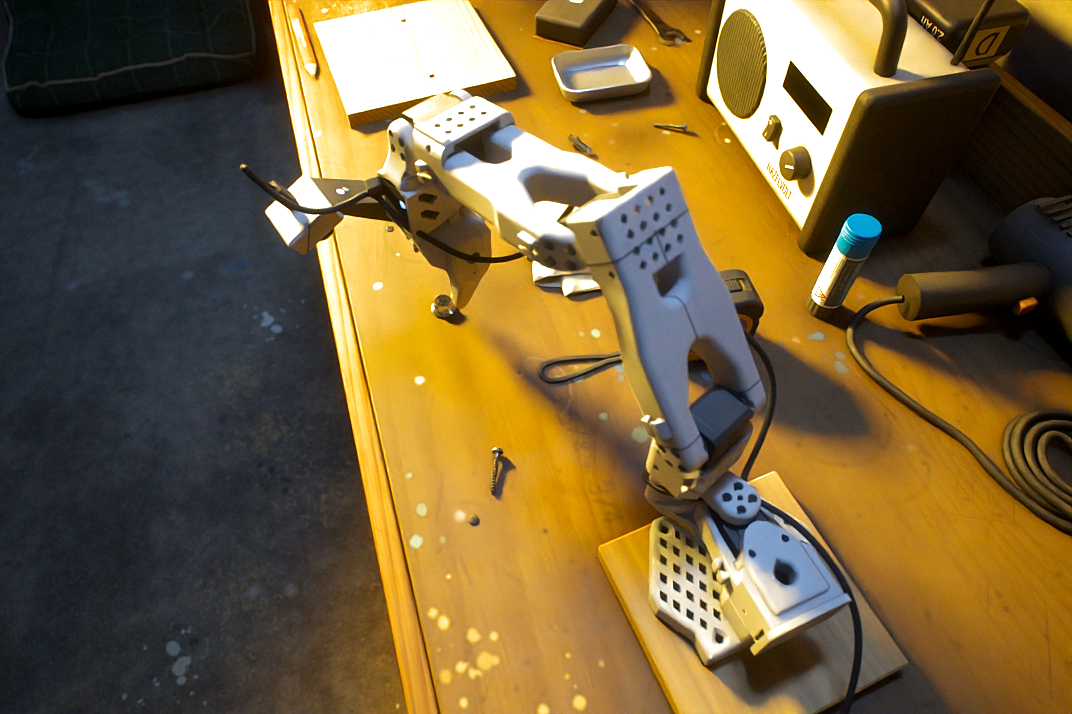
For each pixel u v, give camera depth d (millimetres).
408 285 594
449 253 442
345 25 806
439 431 511
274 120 2233
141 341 1721
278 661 1287
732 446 368
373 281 597
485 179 353
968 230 625
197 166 2105
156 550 1412
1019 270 531
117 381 1653
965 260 604
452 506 477
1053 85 613
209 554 1406
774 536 371
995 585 442
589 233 299
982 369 538
